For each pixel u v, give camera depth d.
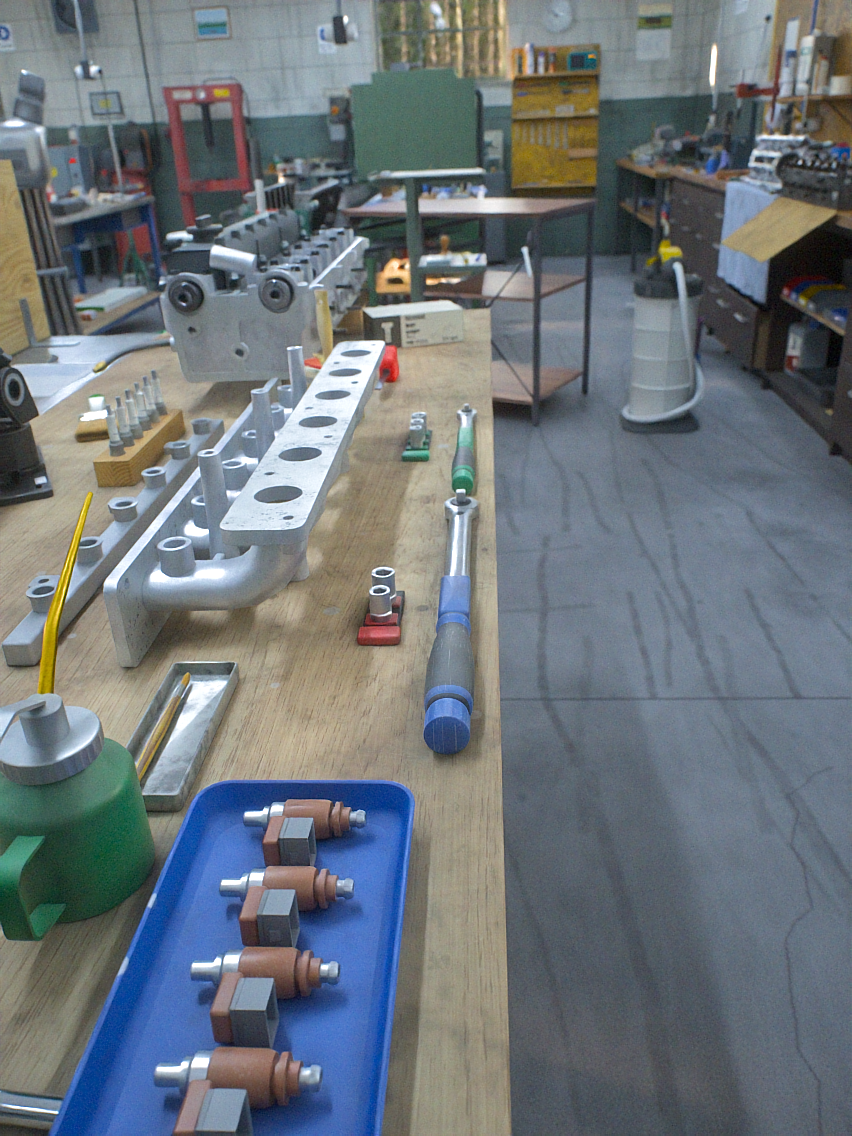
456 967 0.441
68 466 1.138
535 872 1.664
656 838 1.728
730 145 5.272
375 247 4.333
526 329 5.892
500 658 2.327
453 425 1.221
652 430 3.884
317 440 0.811
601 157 8.457
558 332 5.769
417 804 0.547
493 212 3.736
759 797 1.818
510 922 1.564
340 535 0.910
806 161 3.854
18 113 4.411
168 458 1.149
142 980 0.431
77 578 0.798
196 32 8.176
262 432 0.909
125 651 0.688
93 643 0.738
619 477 3.440
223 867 0.502
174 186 8.781
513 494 3.332
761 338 4.333
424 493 1.003
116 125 8.568
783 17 5.742
